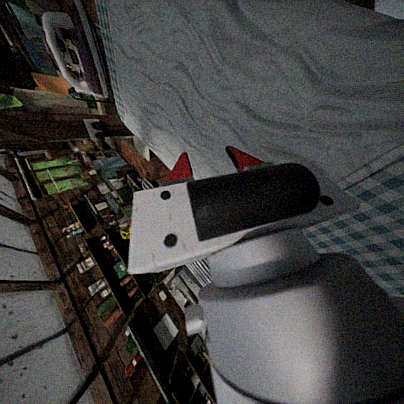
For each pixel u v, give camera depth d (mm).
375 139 137
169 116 342
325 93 146
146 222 58
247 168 99
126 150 3153
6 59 2197
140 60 324
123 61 372
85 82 497
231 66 196
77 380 1382
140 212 61
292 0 137
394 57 110
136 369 1625
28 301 1433
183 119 313
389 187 147
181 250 51
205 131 284
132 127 515
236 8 160
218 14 176
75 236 2334
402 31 106
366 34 115
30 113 669
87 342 1619
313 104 157
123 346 1709
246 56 177
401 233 156
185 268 1731
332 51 128
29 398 991
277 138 198
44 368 1190
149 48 288
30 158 3053
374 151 141
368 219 170
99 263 2150
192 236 54
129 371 1473
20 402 939
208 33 194
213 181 54
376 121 132
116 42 356
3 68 2231
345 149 155
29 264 1746
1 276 1344
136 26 286
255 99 195
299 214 60
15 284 1301
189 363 1650
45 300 1628
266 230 56
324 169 176
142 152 1437
